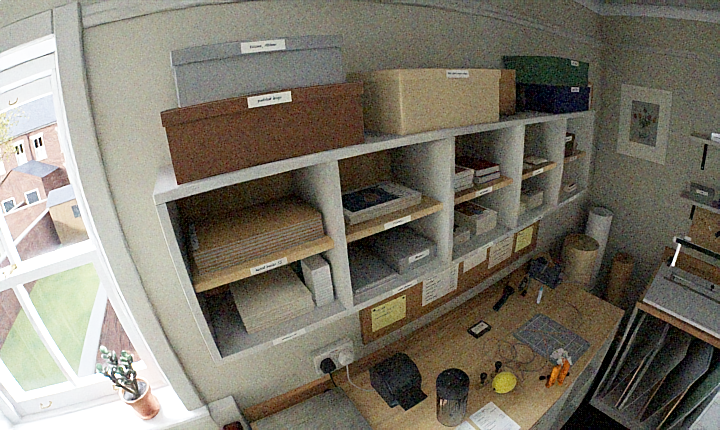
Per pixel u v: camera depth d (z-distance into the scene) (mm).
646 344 1435
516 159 926
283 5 680
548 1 1187
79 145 519
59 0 405
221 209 748
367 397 1051
